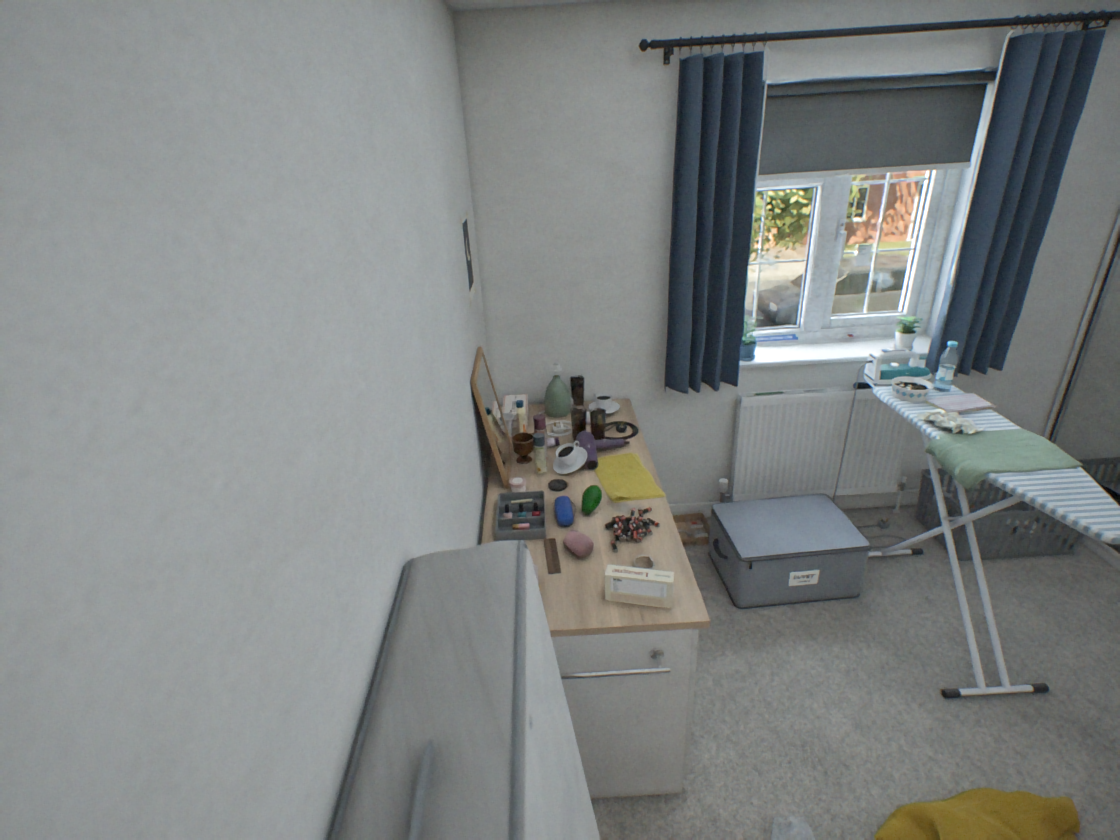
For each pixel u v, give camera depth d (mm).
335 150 831
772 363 2945
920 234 2955
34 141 328
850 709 2250
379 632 895
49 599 319
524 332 2882
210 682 460
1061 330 2945
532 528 2100
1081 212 2704
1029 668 2365
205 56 508
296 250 675
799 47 2400
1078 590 2716
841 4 2341
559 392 2830
